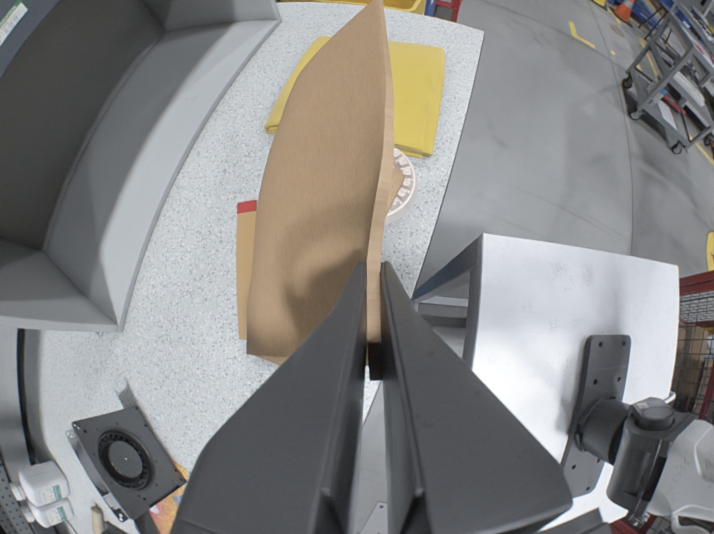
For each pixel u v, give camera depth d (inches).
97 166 13.63
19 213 9.67
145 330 11.83
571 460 8.27
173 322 11.79
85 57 10.17
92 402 11.30
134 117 14.00
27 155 9.01
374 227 3.65
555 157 48.73
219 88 13.52
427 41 13.68
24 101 6.81
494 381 9.68
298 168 6.80
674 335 8.91
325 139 5.94
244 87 13.90
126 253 12.15
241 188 12.67
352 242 4.98
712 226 41.82
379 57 4.80
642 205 45.44
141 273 12.37
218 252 12.20
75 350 11.97
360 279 3.20
